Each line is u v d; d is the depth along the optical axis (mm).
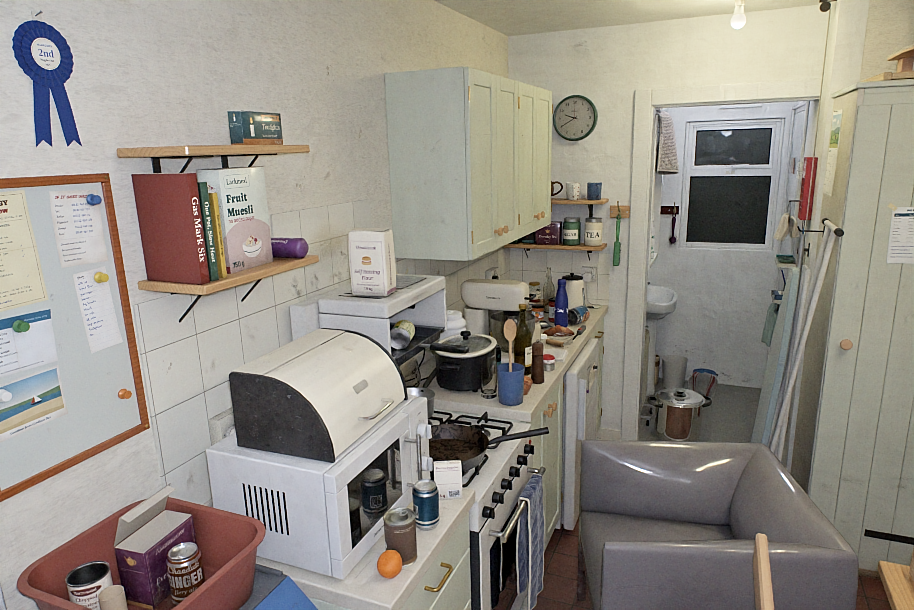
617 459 2358
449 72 2246
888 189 2308
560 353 2837
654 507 2312
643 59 3357
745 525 2066
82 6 1246
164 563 1278
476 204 2405
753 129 4410
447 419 2281
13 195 1140
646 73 3368
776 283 4511
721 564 1744
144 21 1378
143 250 1395
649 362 4635
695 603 1780
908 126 2240
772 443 2737
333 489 1325
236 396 1422
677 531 2202
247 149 1419
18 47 1135
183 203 1309
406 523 1416
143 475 1464
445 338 2613
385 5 2322
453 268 3082
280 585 1323
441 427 2065
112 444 1364
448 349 1987
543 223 3313
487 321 2887
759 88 3165
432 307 2220
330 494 1332
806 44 3060
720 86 3231
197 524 1376
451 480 1695
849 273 2421
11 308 1152
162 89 1436
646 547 1767
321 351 1561
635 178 3501
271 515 1417
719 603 1772
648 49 3336
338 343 1624
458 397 2414
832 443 2592
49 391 1228
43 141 1194
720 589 1761
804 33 3052
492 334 3027
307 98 1932
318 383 1426
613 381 3853
